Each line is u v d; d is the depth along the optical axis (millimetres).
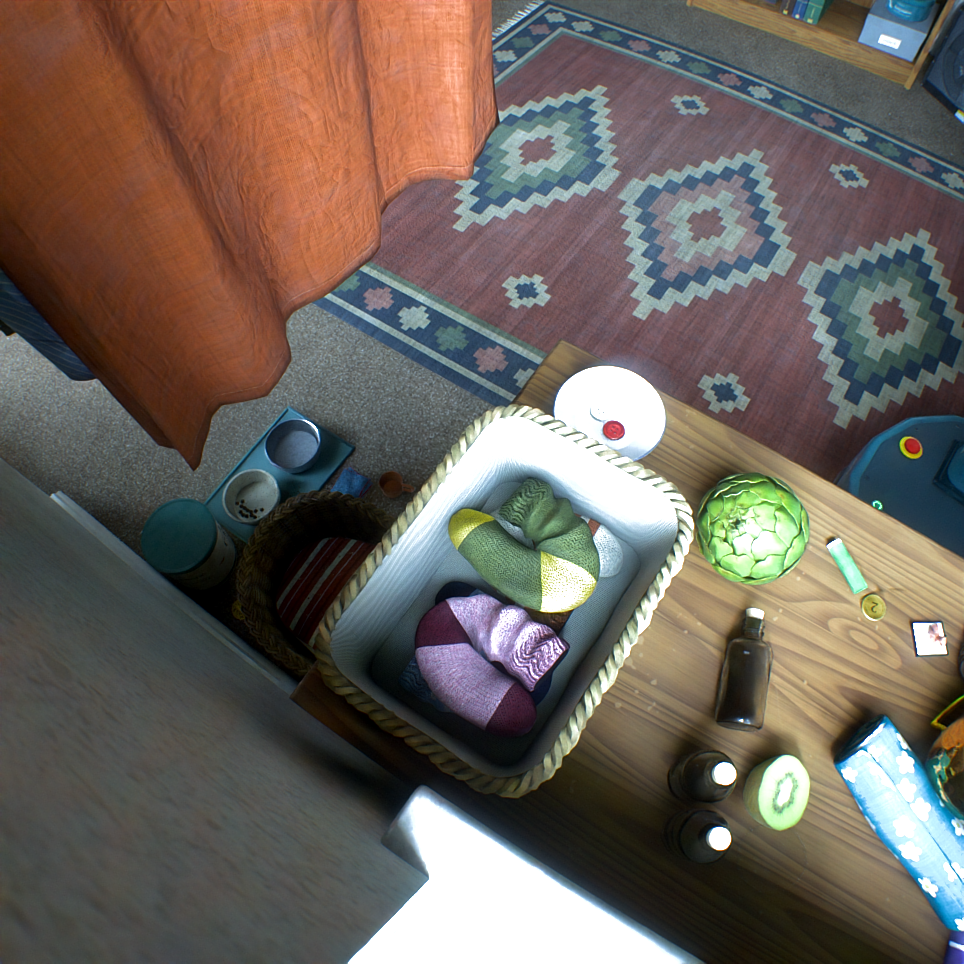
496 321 1690
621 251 1782
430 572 611
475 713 513
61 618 315
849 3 2236
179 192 330
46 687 197
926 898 487
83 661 269
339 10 385
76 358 465
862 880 497
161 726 266
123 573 951
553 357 727
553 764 460
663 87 2108
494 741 556
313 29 370
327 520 1406
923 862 462
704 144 1975
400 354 1663
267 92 387
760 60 2192
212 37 338
